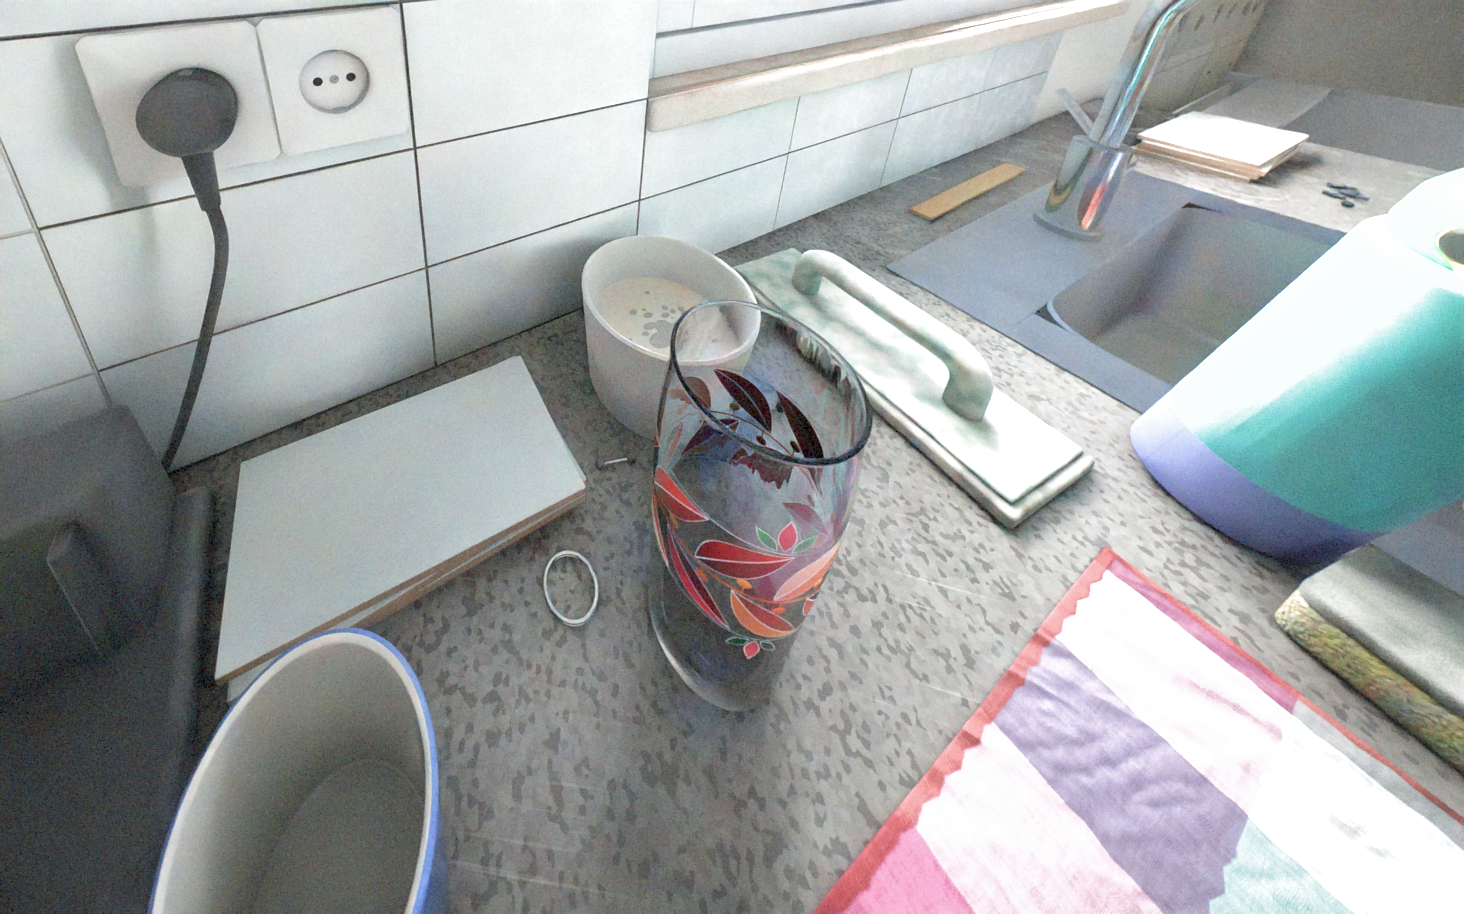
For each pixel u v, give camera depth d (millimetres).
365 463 298
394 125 294
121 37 224
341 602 237
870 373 352
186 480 310
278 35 252
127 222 257
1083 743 204
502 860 182
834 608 245
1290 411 239
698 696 219
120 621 212
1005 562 261
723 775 199
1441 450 208
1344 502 233
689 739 208
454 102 318
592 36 349
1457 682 197
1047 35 683
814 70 464
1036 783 195
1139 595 246
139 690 207
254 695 163
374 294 337
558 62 344
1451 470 209
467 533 262
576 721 213
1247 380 254
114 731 197
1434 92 1045
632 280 406
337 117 278
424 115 312
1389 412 214
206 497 279
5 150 228
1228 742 203
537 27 328
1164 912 169
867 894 174
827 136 521
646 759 203
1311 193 578
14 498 194
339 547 258
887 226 538
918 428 318
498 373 354
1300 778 194
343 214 309
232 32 242
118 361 277
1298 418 237
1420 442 210
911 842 183
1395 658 205
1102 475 299
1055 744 203
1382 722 207
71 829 175
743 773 199
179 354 291
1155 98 1042
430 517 270
